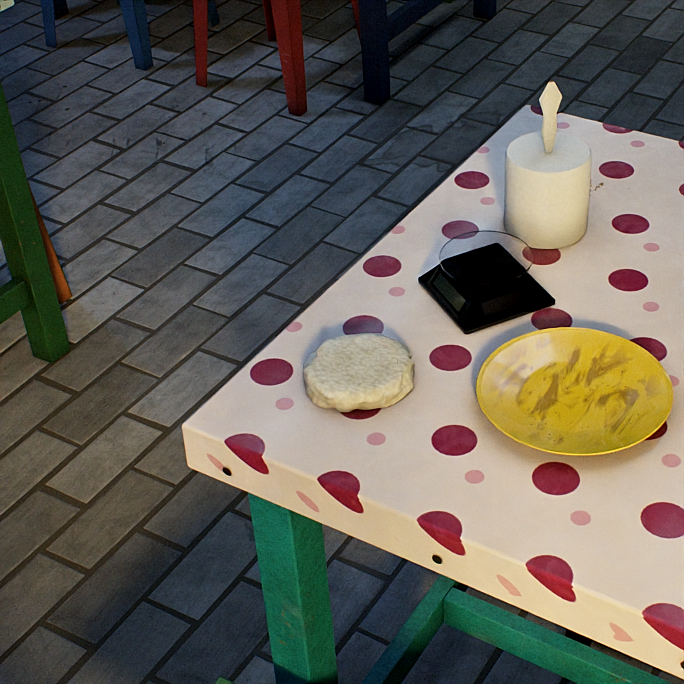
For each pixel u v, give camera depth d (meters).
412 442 1.121
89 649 1.871
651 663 0.991
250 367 1.209
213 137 3.084
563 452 1.086
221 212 2.812
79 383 2.352
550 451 1.087
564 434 1.116
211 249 2.697
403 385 1.166
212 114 3.175
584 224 1.368
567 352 1.206
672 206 1.423
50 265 2.496
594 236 1.378
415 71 3.350
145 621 1.907
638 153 1.518
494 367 1.182
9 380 2.362
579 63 3.370
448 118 3.142
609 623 0.991
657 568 1.001
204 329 2.472
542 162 1.319
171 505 2.097
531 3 3.677
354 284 1.315
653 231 1.384
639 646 0.988
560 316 1.265
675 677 1.811
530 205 1.329
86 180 2.928
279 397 1.173
